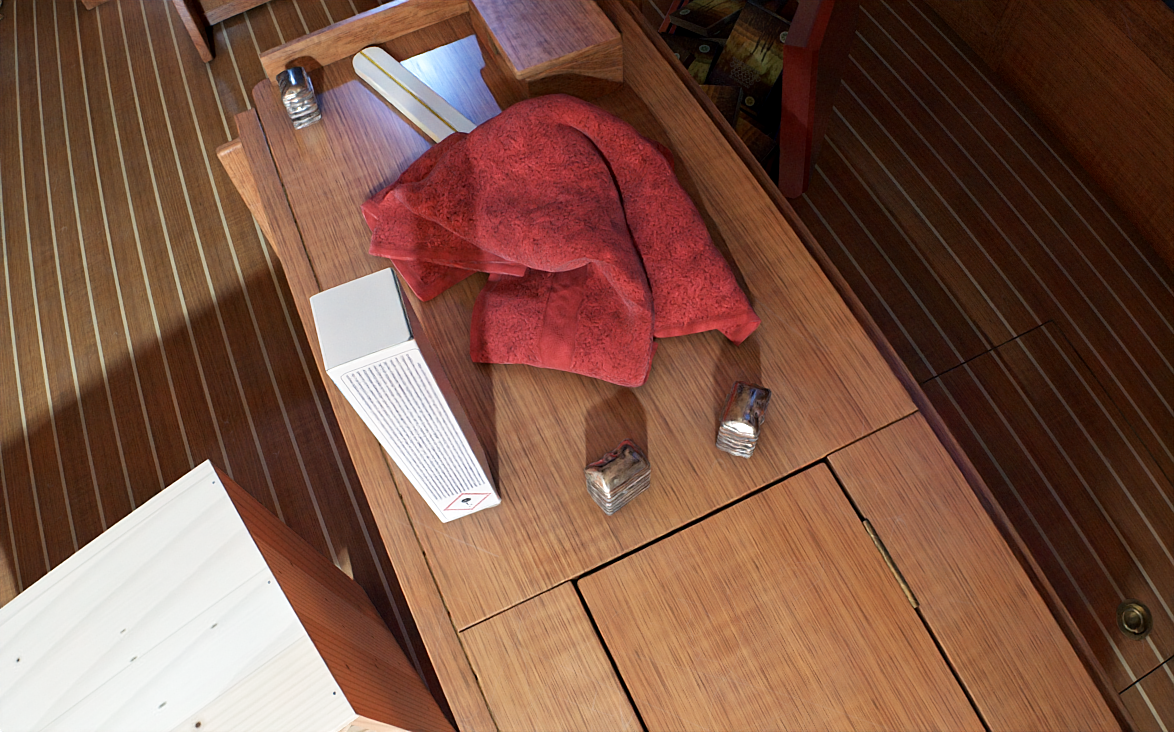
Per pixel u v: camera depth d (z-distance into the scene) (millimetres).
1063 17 1353
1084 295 1374
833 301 527
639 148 515
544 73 556
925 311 1365
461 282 540
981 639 443
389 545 497
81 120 1614
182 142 1566
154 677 671
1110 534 1210
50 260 1467
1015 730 424
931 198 1457
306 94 575
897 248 1415
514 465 489
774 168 1364
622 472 449
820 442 490
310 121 598
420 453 388
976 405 1298
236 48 1670
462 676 466
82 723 656
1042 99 1500
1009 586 454
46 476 1291
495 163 515
